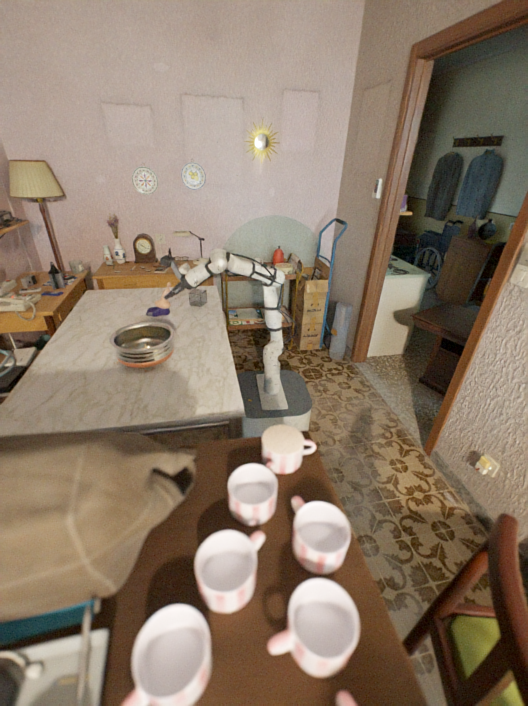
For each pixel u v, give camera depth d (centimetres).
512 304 139.8
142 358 130.4
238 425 117.7
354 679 45.1
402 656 47.4
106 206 265.0
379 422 224.5
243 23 225.2
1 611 43.4
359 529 158.9
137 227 277.3
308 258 320.7
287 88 248.5
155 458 50.1
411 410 236.4
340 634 49.0
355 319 282.0
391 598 134.1
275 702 43.0
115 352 136.5
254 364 282.5
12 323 186.3
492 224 364.4
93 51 218.0
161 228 281.3
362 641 48.7
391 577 140.9
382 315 279.1
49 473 42.1
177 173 262.9
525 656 53.1
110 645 47.4
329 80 251.0
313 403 239.8
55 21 207.7
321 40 237.9
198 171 264.4
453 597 84.9
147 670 44.9
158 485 52.5
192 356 144.4
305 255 318.5
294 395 199.0
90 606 51.1
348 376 271.2
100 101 231.5
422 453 201.7
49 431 103.3
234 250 302.8
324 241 315.0
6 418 107.7
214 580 54.7
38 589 41.6
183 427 113.5
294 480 72.7
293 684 44.5
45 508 38.9
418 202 500.5
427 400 246.9
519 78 336.8
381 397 248.3
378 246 237.8
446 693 79.2
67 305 213.0
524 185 340.0
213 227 289.0
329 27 235.1
